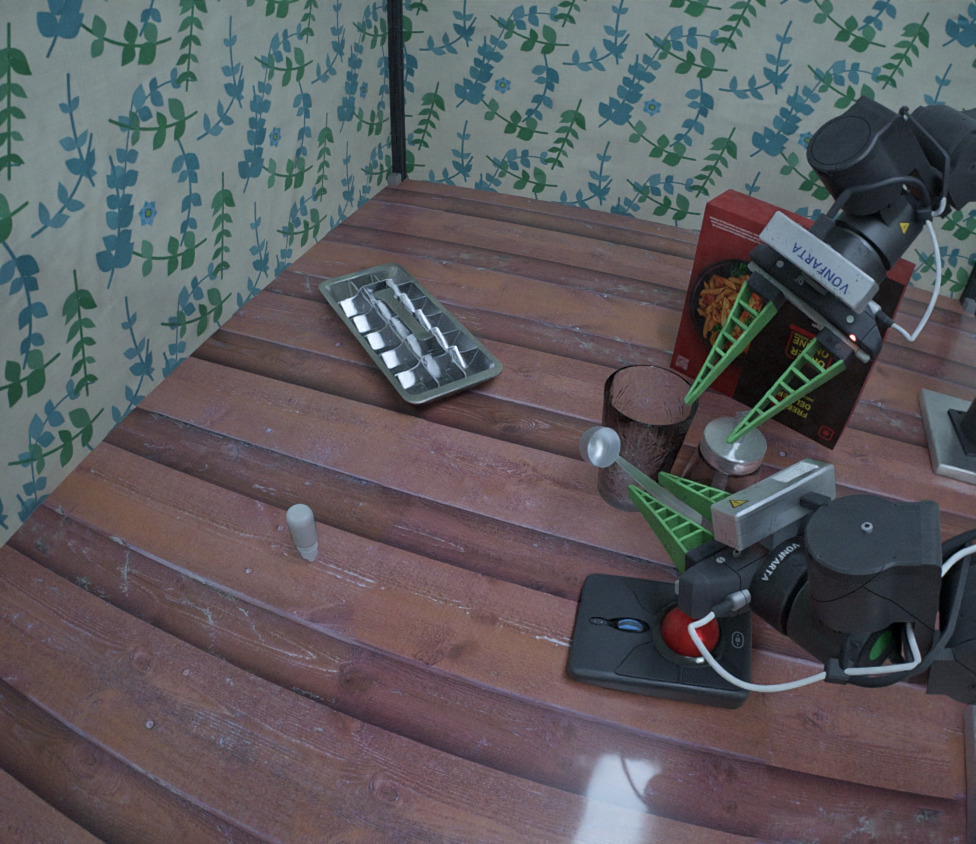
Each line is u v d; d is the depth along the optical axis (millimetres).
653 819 412
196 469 642
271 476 641
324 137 933
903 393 777
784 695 483
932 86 794
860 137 413
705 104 941
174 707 456
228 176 758
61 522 579
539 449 683
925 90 802
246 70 723
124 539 571
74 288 579
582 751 452
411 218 1068
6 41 416
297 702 470
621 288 924
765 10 820
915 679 339
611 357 803
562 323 853
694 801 421
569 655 512
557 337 829
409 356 761
